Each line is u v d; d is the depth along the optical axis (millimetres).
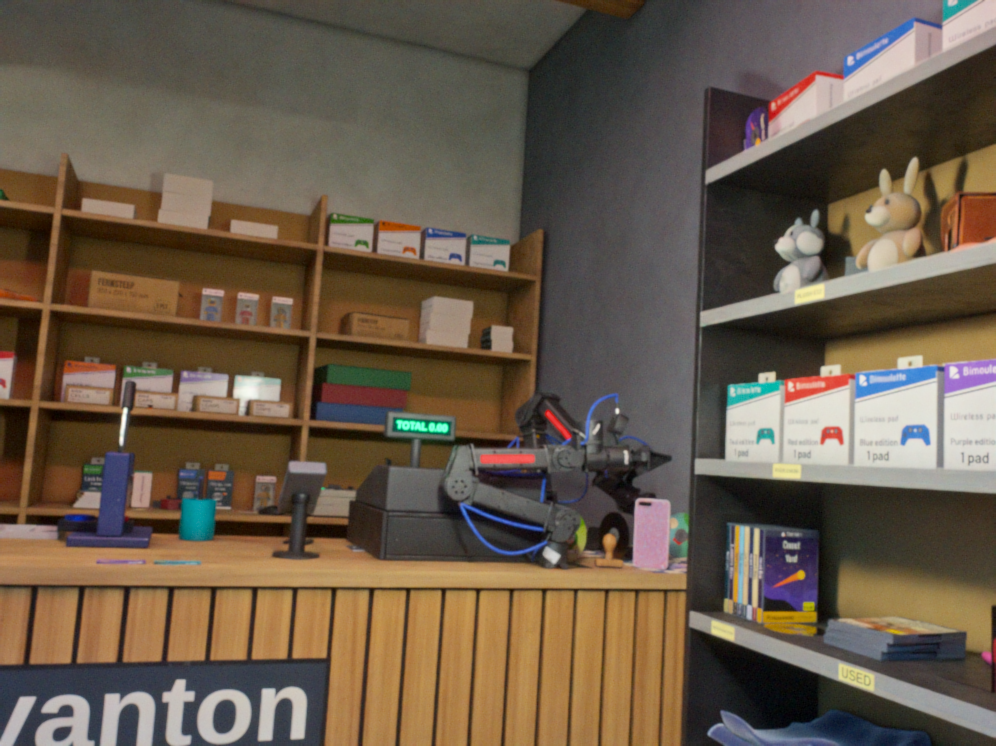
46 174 3342
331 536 3601
